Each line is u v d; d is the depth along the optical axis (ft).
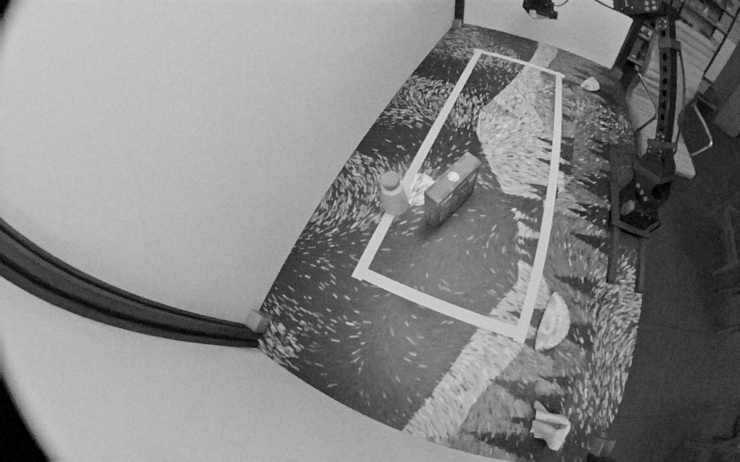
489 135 2.366
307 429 0.808
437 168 2.188
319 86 1.557
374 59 2.044
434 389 1.362
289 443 0.631
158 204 0.747
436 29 3.069
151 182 0.693
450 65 2.975
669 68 1.101
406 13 2.192
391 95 2.620
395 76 2.537
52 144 0.214
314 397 1.206
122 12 0.309
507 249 1.818
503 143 2.314
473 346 1.495
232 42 0.842
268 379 1.104
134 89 0.500
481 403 1.296
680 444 1.820
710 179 5.159
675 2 5.049
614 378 1.253
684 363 2.876
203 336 0.977
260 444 0.527
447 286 1.705
